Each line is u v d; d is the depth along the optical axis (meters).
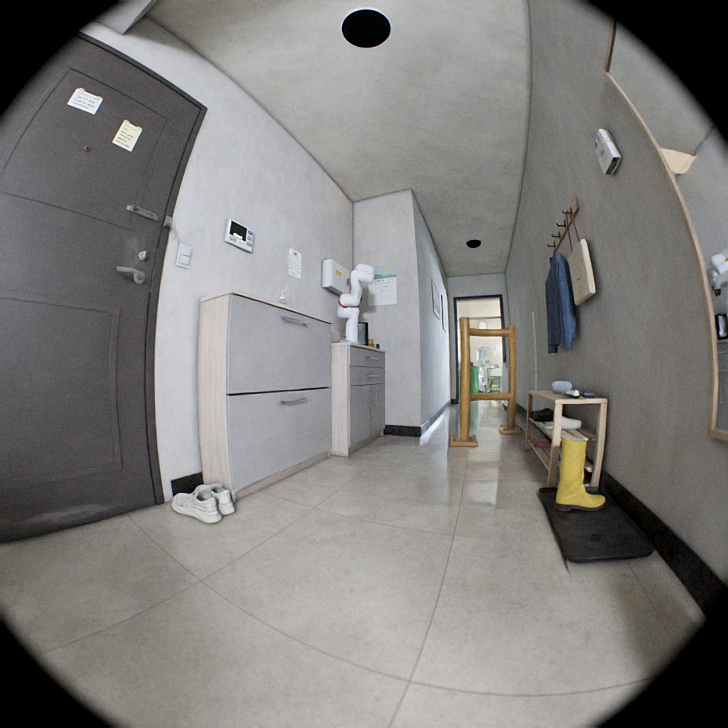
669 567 0.328
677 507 0.394
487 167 2.056
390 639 0.418
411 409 2.527
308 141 1.863
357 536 0.876
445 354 4.449
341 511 1.073
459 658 0.339
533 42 0.673
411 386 2.534
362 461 1.781
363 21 0.752
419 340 2.512
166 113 0.830
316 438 1.693
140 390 0.933
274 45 0.914
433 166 2.161
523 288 3.128
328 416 1.835
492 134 1.625
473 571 0.628
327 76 1.210
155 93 0.730
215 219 1.252
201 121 1.024
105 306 0.783
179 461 1.080
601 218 0.863
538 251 2.142
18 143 0.281
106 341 0.797
